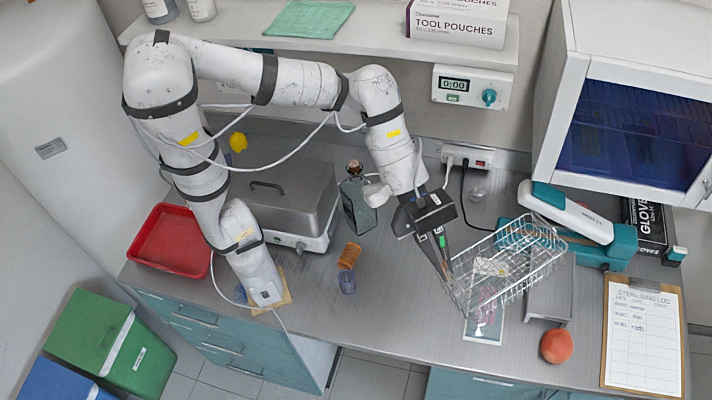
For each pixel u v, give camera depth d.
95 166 1.180
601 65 0.675
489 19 0.818
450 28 0.861
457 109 1.229
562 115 0.779
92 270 1.818
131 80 0.495
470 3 0.856
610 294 1.057
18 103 0.933
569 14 0.762
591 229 1.009
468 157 1.302
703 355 1.745
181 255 1.235
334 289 1.143
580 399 1.021
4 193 1.328
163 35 0.531
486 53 0.860
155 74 0.494
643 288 1.046
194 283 1.181
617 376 0.929
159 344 1.803
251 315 1.113
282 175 1.132
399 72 1.183
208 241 0.873
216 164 0.624
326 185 1.113
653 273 1.083
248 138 1.513
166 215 1.329
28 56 0.894
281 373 1.574
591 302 1.056
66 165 1.120
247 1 1.081
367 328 1.071
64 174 1.136
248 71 0.599
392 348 1.035
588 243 1.091
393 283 1.141
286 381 1.669
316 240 1.147
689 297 1.608
